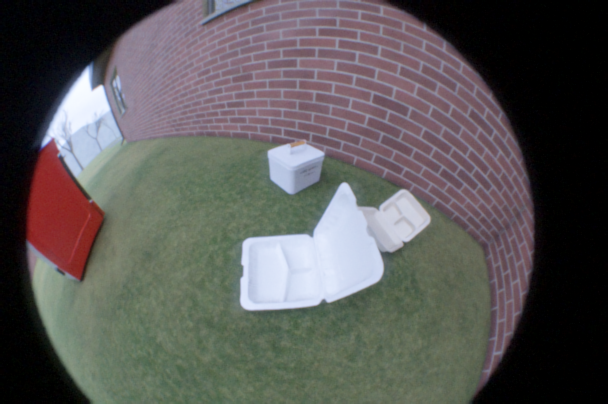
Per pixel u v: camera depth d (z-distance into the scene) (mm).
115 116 1763
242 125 966
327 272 417
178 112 1073
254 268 467
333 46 306
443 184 505
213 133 1156
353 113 571
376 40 179
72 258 302
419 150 494
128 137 2344
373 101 462
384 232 534
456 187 447
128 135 2241
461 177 388
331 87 510
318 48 343
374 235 447
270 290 434
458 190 445
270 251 506
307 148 626
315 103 626
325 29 229
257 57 477
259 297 421
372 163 733
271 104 739
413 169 591
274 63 493
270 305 380
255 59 492
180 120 1166
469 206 427
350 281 330
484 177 254
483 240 414
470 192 381
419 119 380
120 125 2039
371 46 222
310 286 434
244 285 412
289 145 550
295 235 503
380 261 204
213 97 821
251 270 456
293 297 418
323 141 800
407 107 378
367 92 440
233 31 312
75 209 341
